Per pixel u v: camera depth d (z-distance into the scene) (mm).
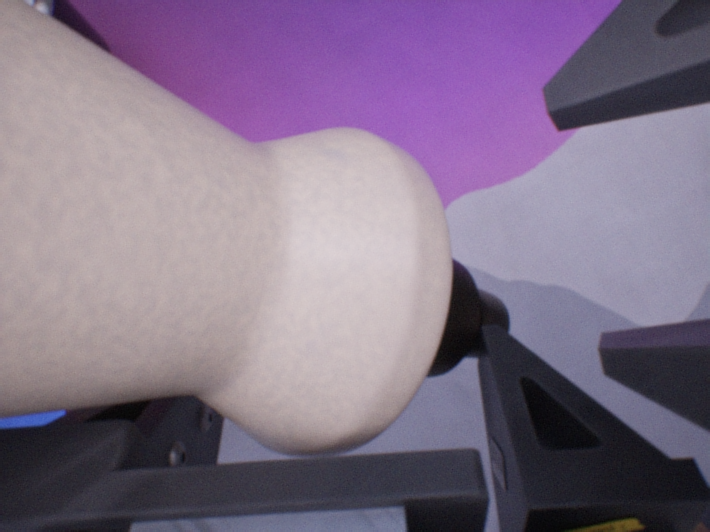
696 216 473
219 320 78
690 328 85
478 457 81
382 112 471
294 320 84
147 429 99
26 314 60
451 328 121
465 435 459
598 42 80
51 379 67
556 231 470
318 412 91
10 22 61
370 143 100
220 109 468
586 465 103
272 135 468
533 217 470
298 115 470
